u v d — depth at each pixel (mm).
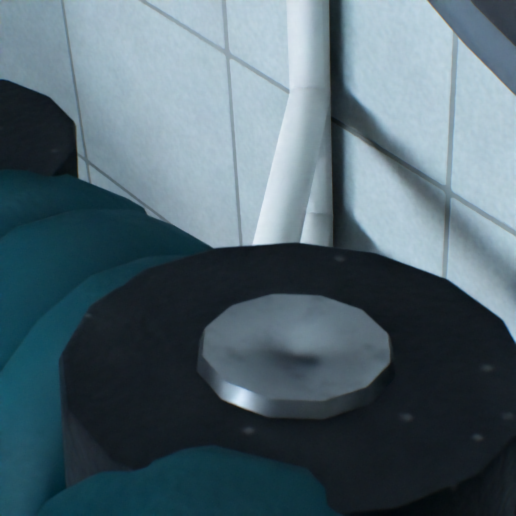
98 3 1102
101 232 50
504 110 805
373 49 870
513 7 435
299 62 884
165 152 1131
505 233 855
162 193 1167
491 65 460
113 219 52
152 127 1128
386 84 876
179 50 1043
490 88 806
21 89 61
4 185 53
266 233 798
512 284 872
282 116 980
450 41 813
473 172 851
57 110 59
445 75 830
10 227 51
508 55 448
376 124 903
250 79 989
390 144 901
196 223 1146
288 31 878
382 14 848
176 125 1097
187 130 1088
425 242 921
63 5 1147
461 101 830
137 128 1148
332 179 969
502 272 874
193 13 1006
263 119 1000
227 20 977
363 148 925
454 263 907
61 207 53
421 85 851
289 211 811
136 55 1095
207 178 1099
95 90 1173
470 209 870
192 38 1022
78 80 1188
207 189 1107
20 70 1264
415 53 842
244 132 1027
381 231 953
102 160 1223
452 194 876
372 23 859
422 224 914
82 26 1139
